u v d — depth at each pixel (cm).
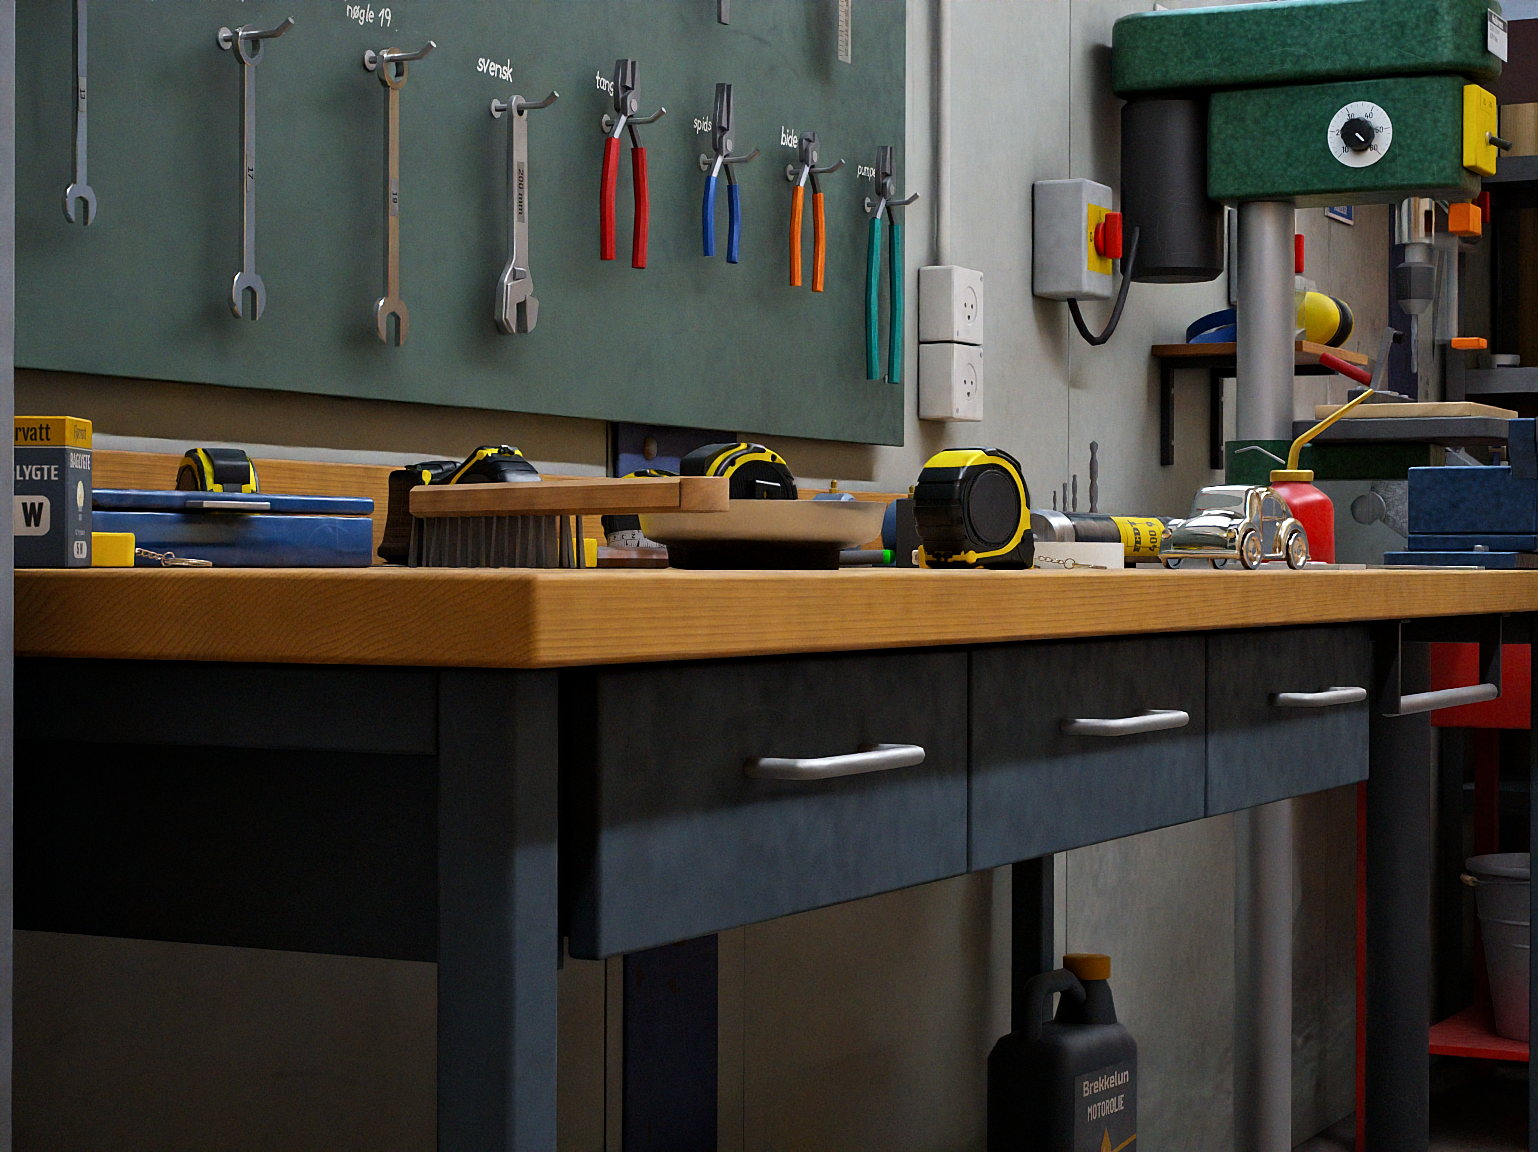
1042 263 353.4
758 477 185.1
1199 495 232.1
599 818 130.6
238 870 138.8
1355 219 479.6
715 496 136.8
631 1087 267.8
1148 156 368.6
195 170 206.8
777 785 145.9
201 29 207.3
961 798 166.5
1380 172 354.3
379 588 123.6
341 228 222.4
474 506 151.4
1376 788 411.7
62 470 142.9
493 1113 124.6
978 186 339.6
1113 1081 309.3
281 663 131.3
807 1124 301.2
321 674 128.9
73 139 192.1
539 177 247.8
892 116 311.1
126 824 141.9
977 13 339.1
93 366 197.2
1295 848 451.7
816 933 302.8
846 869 153.1
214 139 208.7
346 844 135.9
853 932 310.7
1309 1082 459.0
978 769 168.7
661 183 266.6
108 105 198.4
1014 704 173.4
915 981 325.0
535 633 120.2
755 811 143.8
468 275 238.1
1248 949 365.8
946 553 188.4
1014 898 339.9
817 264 290.1
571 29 252.3
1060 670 180.0
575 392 253.3
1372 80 354.9
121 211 199.7
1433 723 441.1
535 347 247.4
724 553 169.6
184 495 169.3
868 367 301.5
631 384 261.9
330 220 221.2
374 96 226.2
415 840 134.1
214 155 208.7
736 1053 287.1
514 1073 124.5
